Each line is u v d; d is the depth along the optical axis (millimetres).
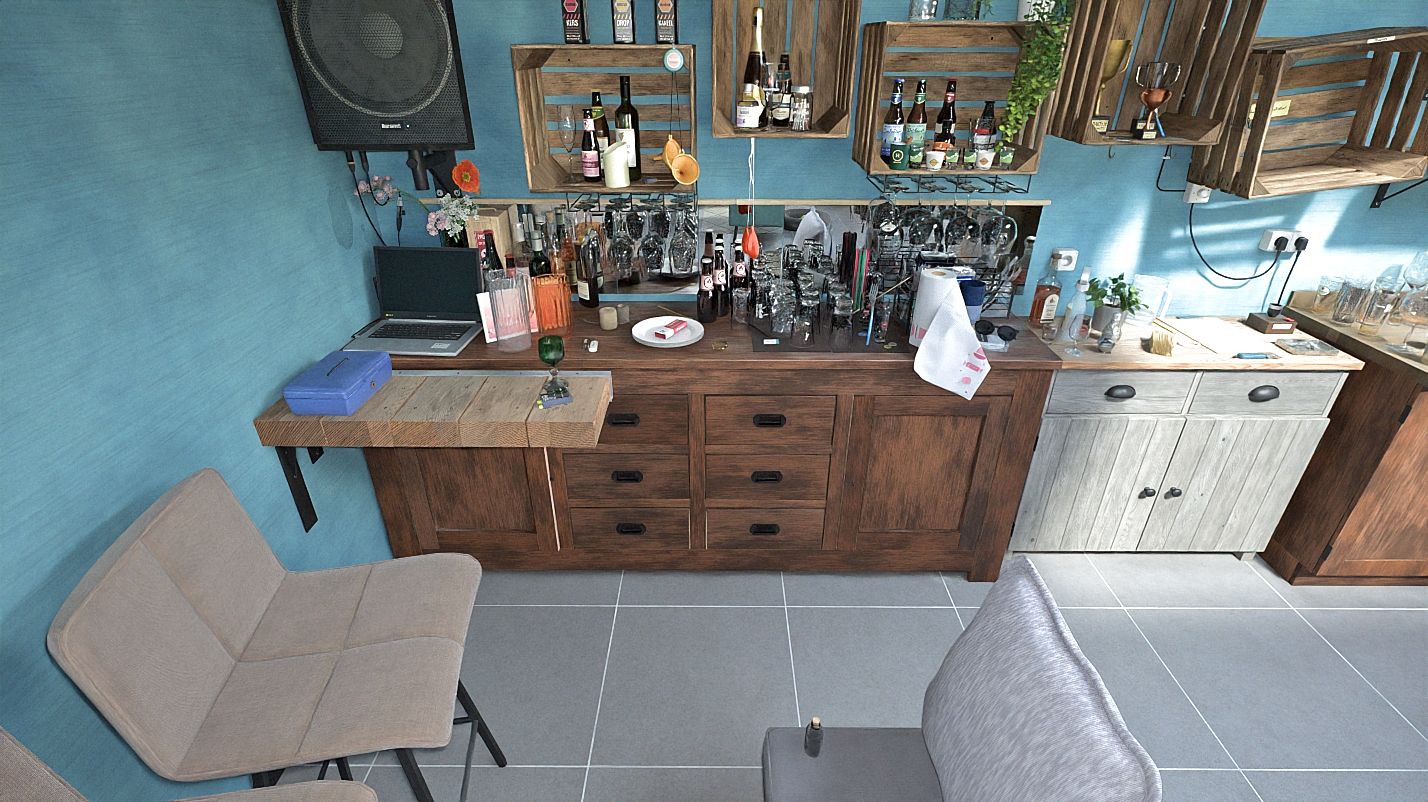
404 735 1138
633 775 1832
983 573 2465
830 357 2052
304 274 1943
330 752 1115
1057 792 1023
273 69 1804
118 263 1339
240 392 1683
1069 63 2026
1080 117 1964
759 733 1944
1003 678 1189
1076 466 2349
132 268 1371
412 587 1443
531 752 1891
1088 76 1922
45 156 1193
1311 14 2057
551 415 1751
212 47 1586
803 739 1497
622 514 2341
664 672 2131
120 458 1345
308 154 1960
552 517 2327
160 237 1440
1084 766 1000
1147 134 1977
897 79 2006
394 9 1804
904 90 2154
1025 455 2220
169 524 1196
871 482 2284
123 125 1349
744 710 2010
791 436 2189
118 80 1338
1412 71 2130
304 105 1855
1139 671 2137
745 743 1916
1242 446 2307
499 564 2454
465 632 1395
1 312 1120
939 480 2279
